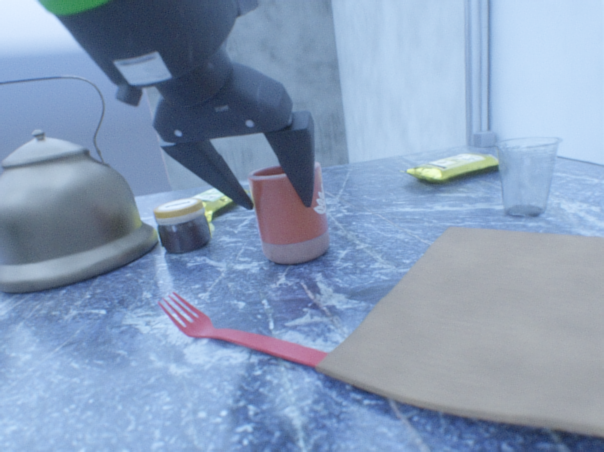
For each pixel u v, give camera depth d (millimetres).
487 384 215
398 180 768
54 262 485
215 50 235
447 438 200
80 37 216
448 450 194
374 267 406
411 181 744
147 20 204
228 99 277
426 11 1521
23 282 475
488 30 941
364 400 233
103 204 513
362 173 886
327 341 295
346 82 3401
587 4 636
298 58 3597
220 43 235
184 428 233
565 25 696
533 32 783
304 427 221
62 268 482
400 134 2107
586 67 659
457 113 1400
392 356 258
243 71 283
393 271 391
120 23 202
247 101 278
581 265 338
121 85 241
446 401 206
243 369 278
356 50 2822
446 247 414
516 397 197
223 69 270
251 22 3476
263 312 351
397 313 306
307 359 270
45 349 346
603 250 357
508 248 390
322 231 441
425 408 221
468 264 371
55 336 366
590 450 183
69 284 490
